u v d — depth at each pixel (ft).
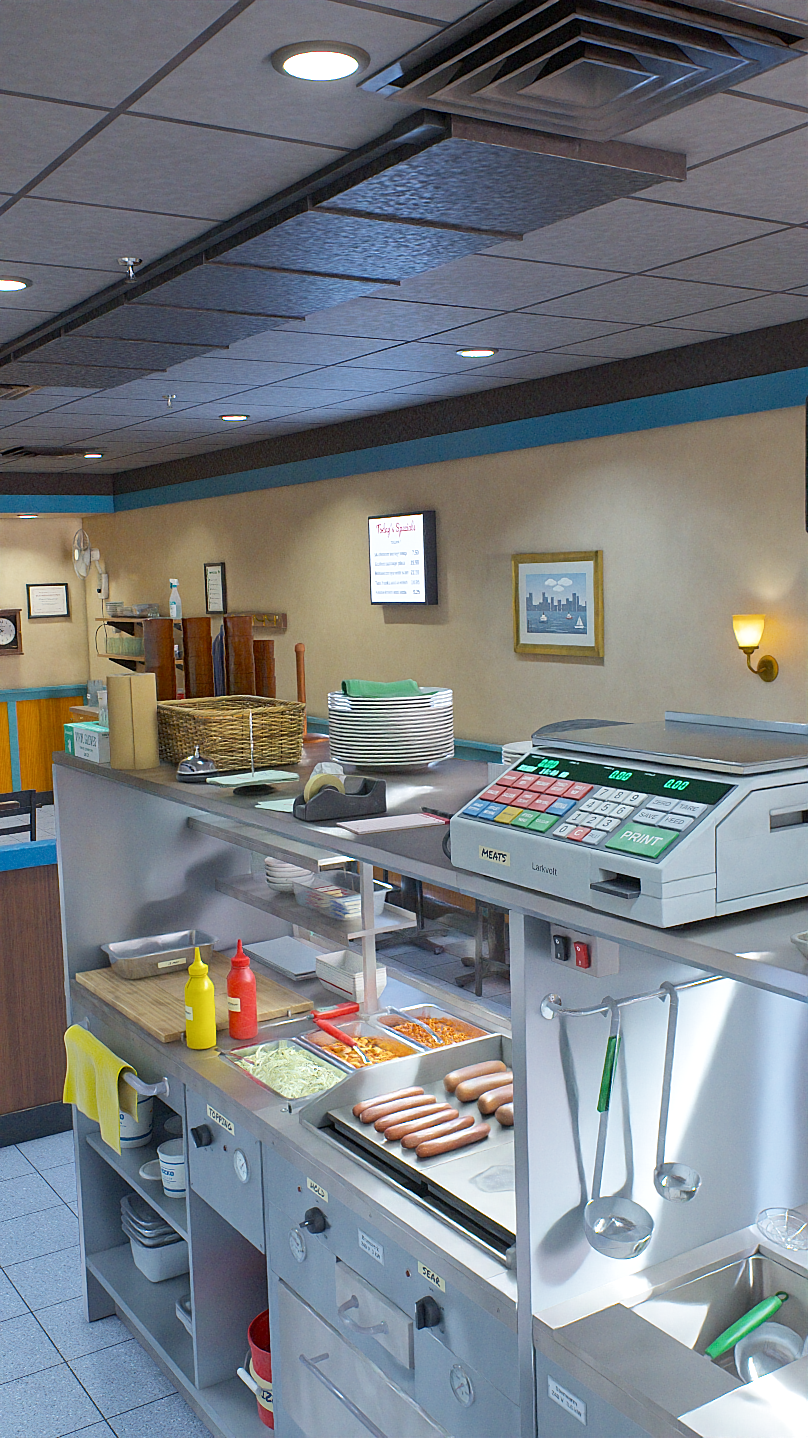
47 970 14.601
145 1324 9.849
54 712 36.901
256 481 27.684
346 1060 8.903
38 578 36.418
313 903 9.973
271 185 9.690
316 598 26.083
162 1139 10.656
